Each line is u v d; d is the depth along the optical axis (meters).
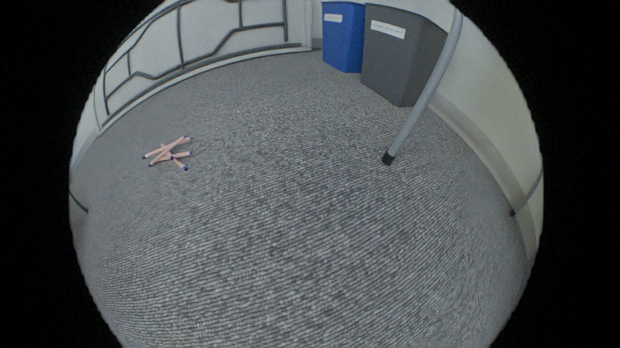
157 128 0.516
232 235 0.310
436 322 0.213
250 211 0.339
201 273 0.264
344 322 0.233
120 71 0.432
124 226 0.289
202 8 0.502
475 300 0.218
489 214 0.347
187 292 0.240
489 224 0.328
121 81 0.502
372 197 0.367
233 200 0.351
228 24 0.701
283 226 0.325
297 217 0.337
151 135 0.493
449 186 0.397
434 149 0.481
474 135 0.497
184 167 0.386
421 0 0.282
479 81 0.347
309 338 0.218
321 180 0.386
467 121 0.506
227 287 0.257
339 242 0.312
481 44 0.190
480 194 0.389
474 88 0.393
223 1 0.533
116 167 0.404
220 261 0.281
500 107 0.302
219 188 0.366
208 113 0.543
